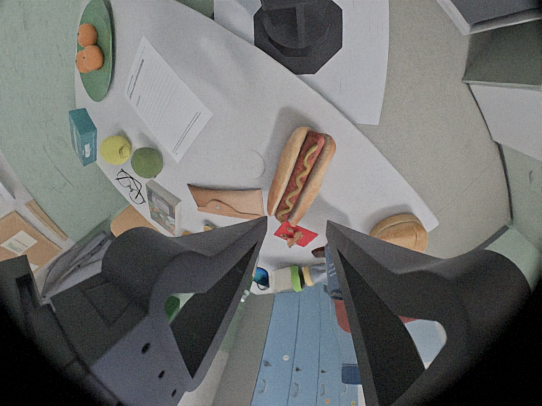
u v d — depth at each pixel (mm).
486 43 355
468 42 417
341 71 286
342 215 218
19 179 211
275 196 184
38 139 266
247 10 286
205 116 215
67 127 375
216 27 165
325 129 178
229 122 210
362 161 179
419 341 893
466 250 829
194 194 267
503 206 550
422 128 697
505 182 509
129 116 272
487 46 348
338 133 176
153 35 190
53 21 166
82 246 635
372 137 815
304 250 275
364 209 204
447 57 508
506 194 518
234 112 203
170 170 290
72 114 292
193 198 296
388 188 181
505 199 530
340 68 285
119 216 583
